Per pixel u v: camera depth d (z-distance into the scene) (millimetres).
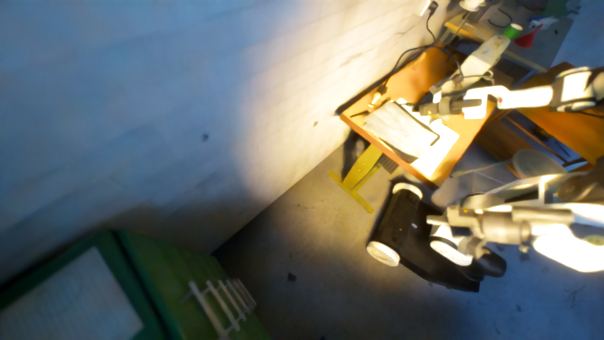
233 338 603
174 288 496
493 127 2010
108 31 279
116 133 378
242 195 1010
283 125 820
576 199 630
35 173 330
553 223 476
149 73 349
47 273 409
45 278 405
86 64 285
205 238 1048
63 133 320
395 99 1094
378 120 950
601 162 601
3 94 250
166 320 403
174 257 635
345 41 724
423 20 1162
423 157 902
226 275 1131
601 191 595
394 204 1412
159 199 588
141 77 345
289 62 587
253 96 576
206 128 531
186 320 443
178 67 377
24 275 442
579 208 617
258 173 967
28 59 246
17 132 282
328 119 1153
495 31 1438
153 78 359
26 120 281
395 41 1073
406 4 870
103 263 424
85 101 313
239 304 941
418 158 867
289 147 1023
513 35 1291
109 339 364
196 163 597
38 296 385
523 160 1242
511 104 765
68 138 329
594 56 1883
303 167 1467
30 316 370
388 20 852
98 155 381
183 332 403
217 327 453
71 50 266
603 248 430
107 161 402
